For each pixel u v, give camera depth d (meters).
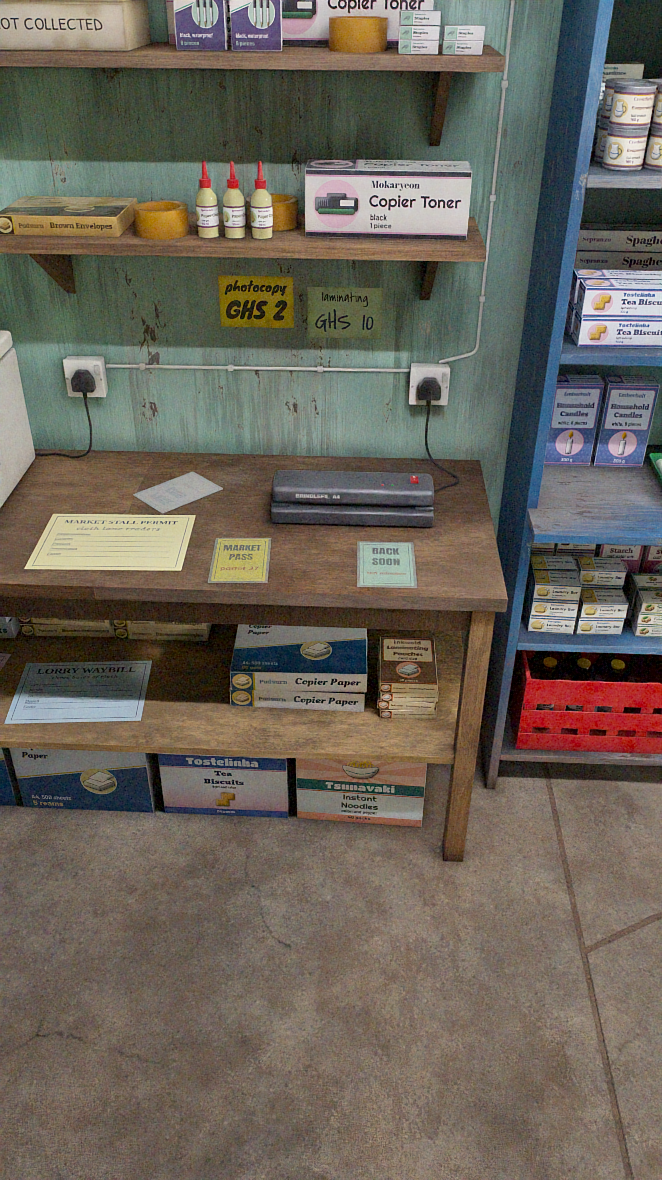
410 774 2.095
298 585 1.701
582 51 1.465
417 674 2.007
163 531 1.858
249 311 1.986
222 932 1.952
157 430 2.159
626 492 1.903
